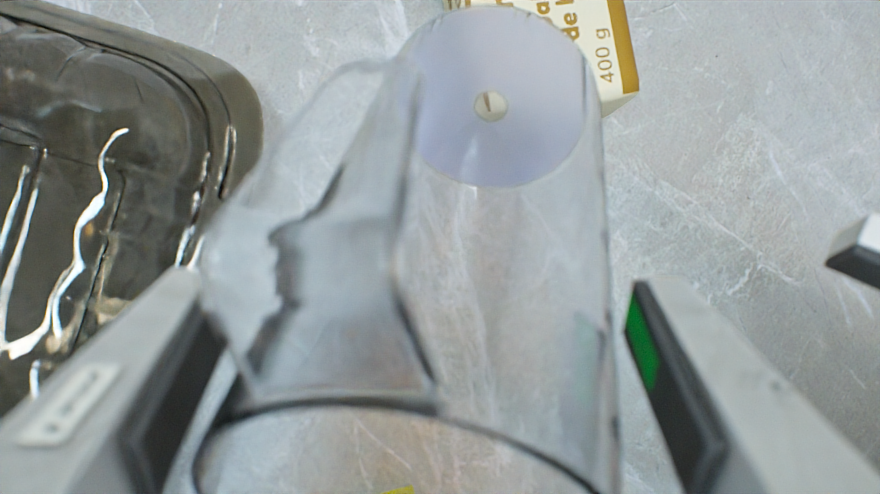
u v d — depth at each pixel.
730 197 0.283
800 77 0.289
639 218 0.277
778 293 0.283
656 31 0.282
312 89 0.263
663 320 0.088
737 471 0.067
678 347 0.083
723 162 0.283
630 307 0.096
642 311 0.091
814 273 0.286
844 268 0.113
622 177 0.277
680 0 0.284
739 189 0.283
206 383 0.088
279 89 0.261
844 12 0.293
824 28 0.292
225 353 0.254
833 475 0.063
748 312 0.281
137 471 0.070
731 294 0.281
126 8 0.255
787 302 0.284
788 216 0.286
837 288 0.287
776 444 0.066
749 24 0.288
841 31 0.293
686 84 0.283
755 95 0.286
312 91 0.263
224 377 0.253
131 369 0.074
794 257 0.285
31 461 0.062
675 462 0.078
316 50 0.264
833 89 0.291
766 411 0.071
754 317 0.281
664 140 0.280
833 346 0.285
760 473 0.063
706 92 0.284
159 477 0.074
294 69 0.262
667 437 0.081
